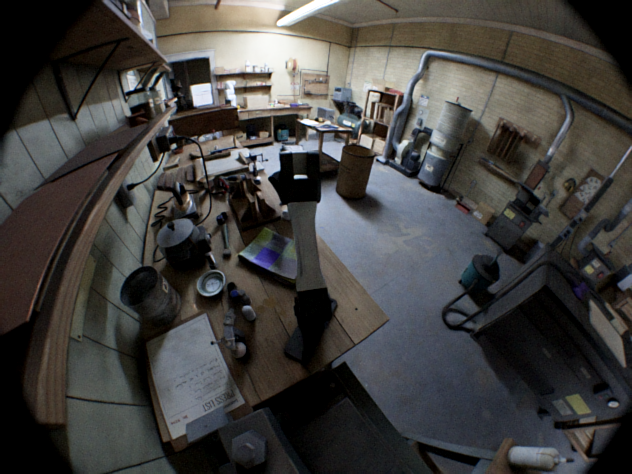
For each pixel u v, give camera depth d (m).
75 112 0.223
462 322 1.404
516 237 2.029
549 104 1.286
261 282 0.580
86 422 0.107
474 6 1.086
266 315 0.497
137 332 0.389
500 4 0.811
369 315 0.531
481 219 2.708
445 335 1.366
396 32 2.494
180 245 0.498
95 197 0.130
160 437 0.242
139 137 0.296
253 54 2.742
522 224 1.896
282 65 3.219
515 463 0.215
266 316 0.495
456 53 1.855
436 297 1.630
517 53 1.257
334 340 0.471
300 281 0.392
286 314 0.507
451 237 2.307
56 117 0.158
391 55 2.895
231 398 0.332
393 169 3.658
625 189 0.777
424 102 2.932
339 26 2.988
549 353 0.726
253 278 0.573
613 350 0.378
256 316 0.490
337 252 1.895
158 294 0.370
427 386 1.080
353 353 1.239
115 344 0.278
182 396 0.305
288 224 0.766
